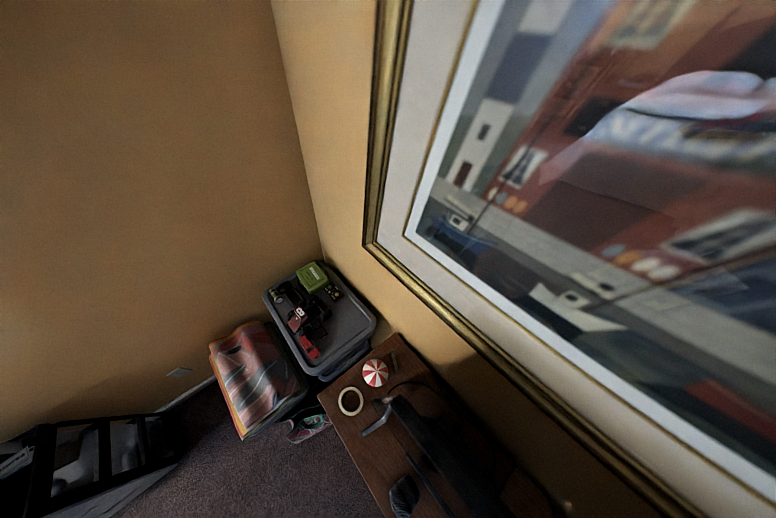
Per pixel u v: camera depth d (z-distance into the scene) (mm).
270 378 1010
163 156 540
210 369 1397
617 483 426
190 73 478
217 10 449
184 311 923
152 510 1175
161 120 498
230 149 612
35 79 394
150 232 637
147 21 414
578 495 542
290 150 717
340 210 743
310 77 499
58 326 677
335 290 1021
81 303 667
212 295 955
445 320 517
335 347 888
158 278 750
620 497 441
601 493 475
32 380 755
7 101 395
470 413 781
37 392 797
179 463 1273
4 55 372
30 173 453
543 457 567
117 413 1141
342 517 1138
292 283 1111
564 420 399
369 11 320
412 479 624
